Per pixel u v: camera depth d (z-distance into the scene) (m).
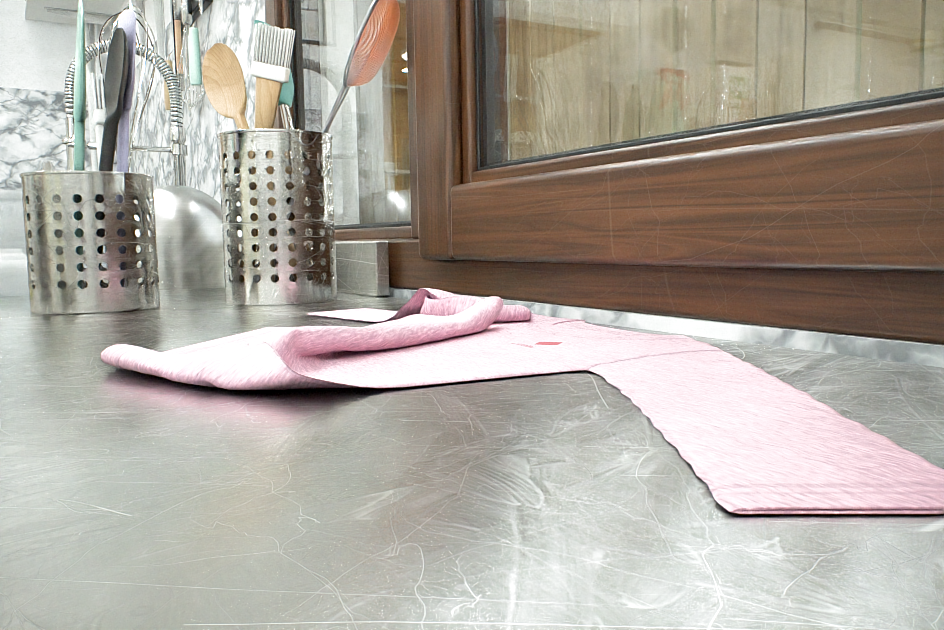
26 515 0.196
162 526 0.187
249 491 0.212
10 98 2.774
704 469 0.218
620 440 0.259
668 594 0.147
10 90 2.772
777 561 0.161
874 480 0.205
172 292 1.087
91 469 0.235
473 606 0.143
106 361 0.414
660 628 0.134
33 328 0.640
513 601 0.145
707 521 0.184
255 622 0.139
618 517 0.188
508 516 0.190
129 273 0.790
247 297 0.839
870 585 0.149
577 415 0.296
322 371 0.391
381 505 0.199
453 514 0.192
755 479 0.208
